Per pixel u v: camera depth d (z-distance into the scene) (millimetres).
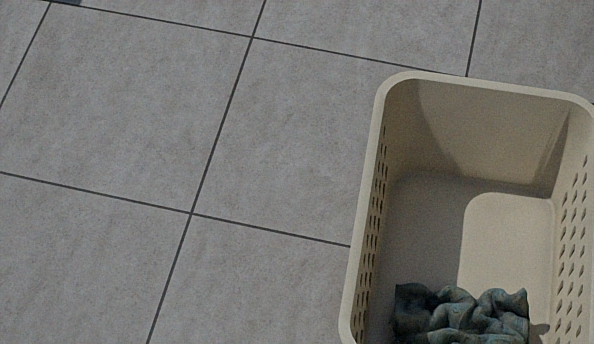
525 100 2115
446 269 2177
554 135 2167
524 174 2260
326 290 2153
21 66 2442
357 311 1931
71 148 2323
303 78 2435
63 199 2254
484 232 2224
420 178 2292
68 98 2395
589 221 1976
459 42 2500
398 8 2552
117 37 2490
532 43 2504
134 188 2272
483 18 2541
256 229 2225
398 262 2183
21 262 2172
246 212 2246
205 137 2344
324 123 2370
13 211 2236
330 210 2252
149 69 2441
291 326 2110
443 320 2066
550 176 2239
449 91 2129
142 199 2258
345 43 2491
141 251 2192
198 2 2551
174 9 2538
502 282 2162
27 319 2104
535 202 2265
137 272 2166
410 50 2484
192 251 2194
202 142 2337
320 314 2124
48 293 2136
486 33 2517
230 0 2556
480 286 2157
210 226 2226
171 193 2267
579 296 1939
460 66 2462
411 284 2090
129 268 2171
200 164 2307
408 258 2189
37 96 2396
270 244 2206
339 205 2259
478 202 2262
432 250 2199
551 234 2223
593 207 1968
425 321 2048
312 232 2223
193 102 2394
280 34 2502
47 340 2081
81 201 2252
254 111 2384
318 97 2407
